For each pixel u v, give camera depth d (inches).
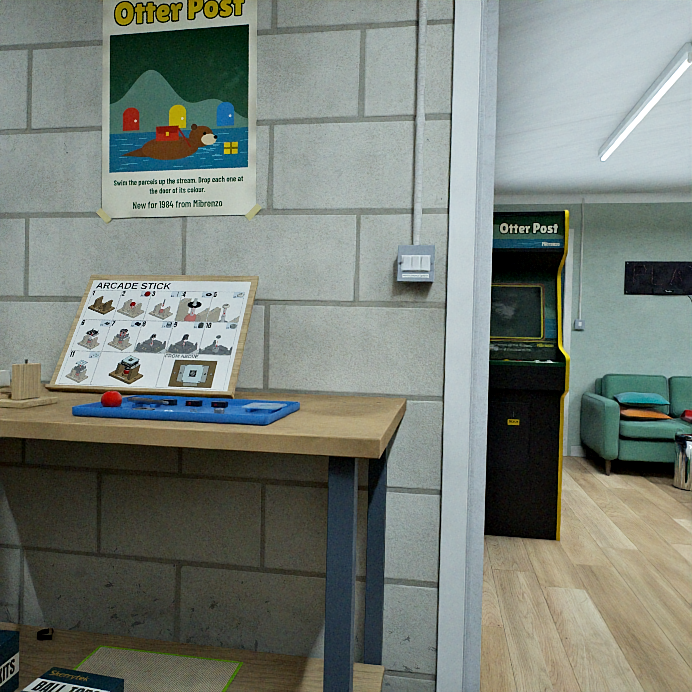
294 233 58.00
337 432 34.86
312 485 58.08
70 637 57.38
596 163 175.46
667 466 201.40
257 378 58.84
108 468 61.60
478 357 60.00
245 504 59.16
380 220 56.66
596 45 106.12
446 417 55.25
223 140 59.01
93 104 61.32
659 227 210.08
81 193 61.70
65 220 62.03
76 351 55.70
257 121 58.56
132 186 60.65
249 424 36.81
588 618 88.49
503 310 131.29
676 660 77.28
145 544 60.94
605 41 104.64
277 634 58.80
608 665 75.67
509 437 124.48
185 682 50.28
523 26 100.34
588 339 214.40
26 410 41.06
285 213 58.21
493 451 125.05
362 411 45.15
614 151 164.14
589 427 199.76
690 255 208.53
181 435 34.99
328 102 57.33
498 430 124.83
